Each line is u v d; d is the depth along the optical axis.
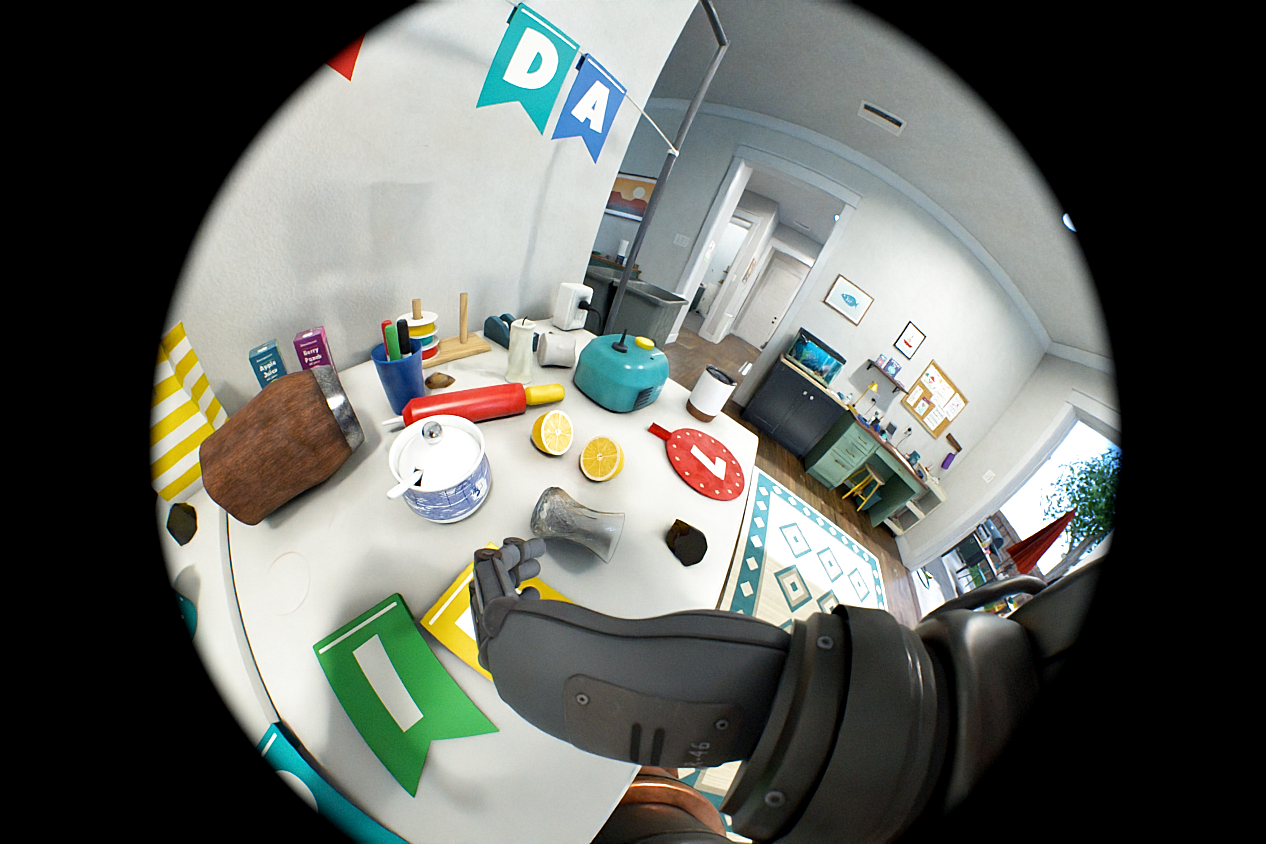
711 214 1.931
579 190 0.497
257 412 0.076
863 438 1.759
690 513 0.363
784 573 1.218
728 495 0.417
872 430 1.789
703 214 1.979
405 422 0.253
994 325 0.830
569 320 0.672
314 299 0.183
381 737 0.057
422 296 0.376
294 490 0.117
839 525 1.777
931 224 0.870
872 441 1.714
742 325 6.712
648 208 0.462
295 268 0.127
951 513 1.390
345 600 0.118
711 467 0.456
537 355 0.539
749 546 1.292
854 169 1.027
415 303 0.309
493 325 0.496
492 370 0.442
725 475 0.454
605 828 0.108
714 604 0.269
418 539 0.197
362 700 0.069
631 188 2.115
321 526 0.142
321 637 0.082
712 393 0.526
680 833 0.093
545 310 0.727
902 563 1.723
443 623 0.148
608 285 1.013
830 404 1.924
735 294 4.211
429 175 0.220
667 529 0.328
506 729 0.113
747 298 5.861
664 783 0.200
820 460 2.066
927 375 1.496
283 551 0.098
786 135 1.143
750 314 6.458
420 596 0.162
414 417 0.254
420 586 0.168
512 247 0.483
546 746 0.113
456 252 0.378
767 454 2.159
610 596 0.238
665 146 1.696
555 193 0.455
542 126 0.170
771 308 6.070
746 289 4.672
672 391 0.638
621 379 0.425
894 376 1.658
